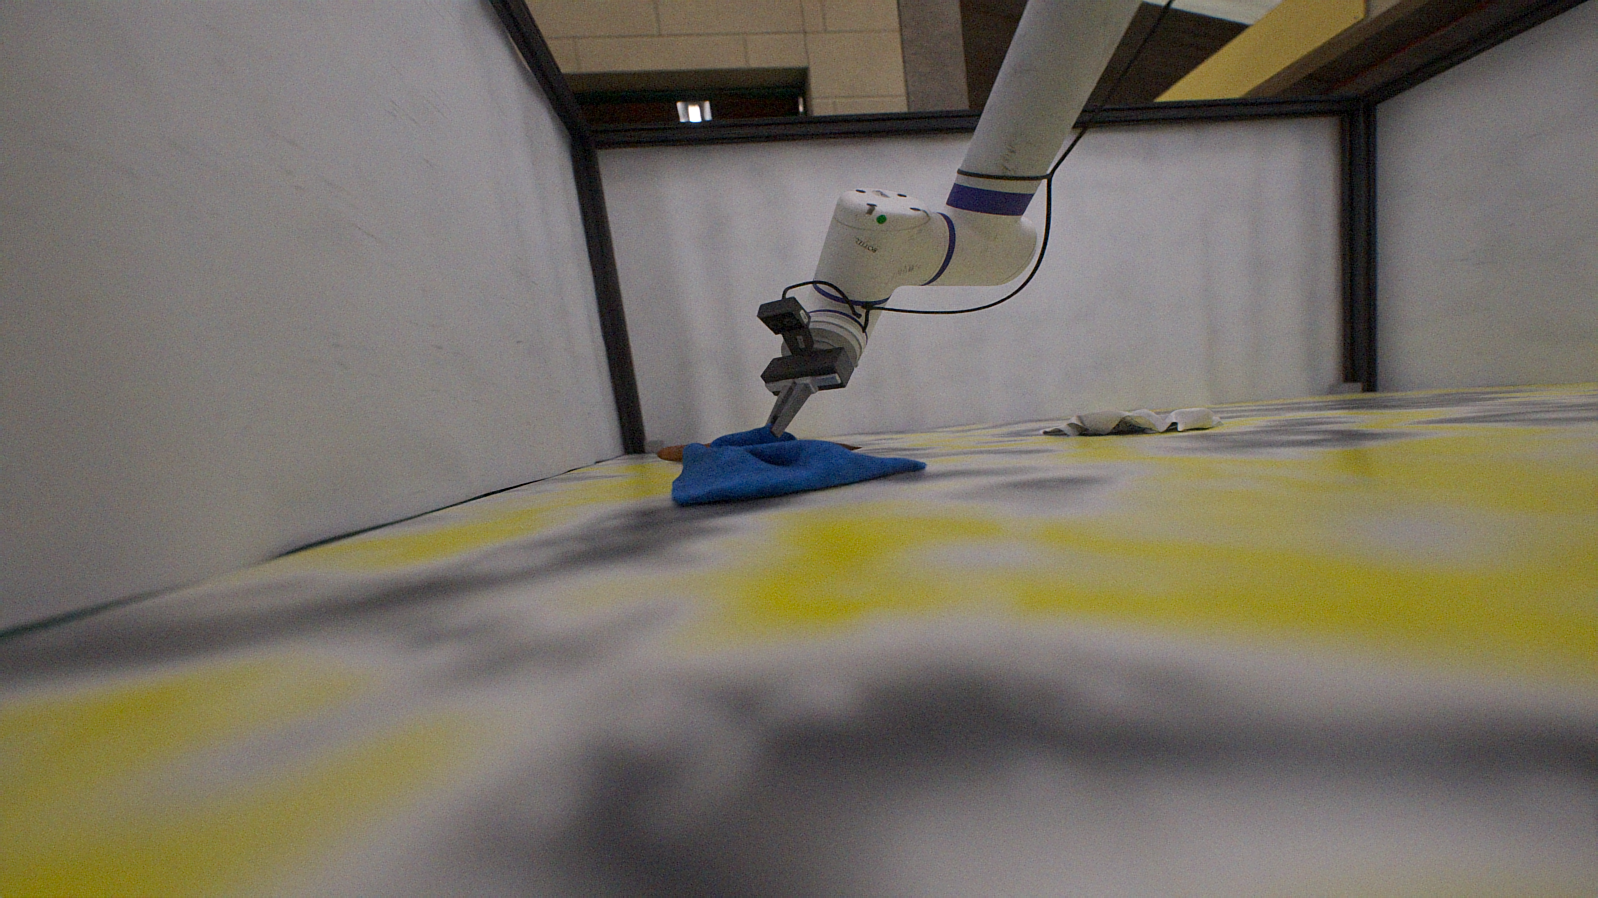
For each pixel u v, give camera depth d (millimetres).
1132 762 69
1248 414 746
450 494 427
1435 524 161
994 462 415
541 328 704
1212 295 1163
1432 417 492
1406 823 56
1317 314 1197
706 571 174
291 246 308
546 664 113
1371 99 1071
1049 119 410
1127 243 1136
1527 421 402
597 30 1069
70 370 191
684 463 454
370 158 389
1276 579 128
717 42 1091
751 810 66
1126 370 1166
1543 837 54
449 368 461
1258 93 1778
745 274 1077
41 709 111
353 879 60
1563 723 70
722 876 57
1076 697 85
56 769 88
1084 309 1135
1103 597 125
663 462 728
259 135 297
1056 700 84
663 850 61
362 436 339
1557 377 908
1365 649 92
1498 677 81
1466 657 87
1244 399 1195
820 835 61
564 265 859
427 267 449
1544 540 140
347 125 368
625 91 1141
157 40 250
